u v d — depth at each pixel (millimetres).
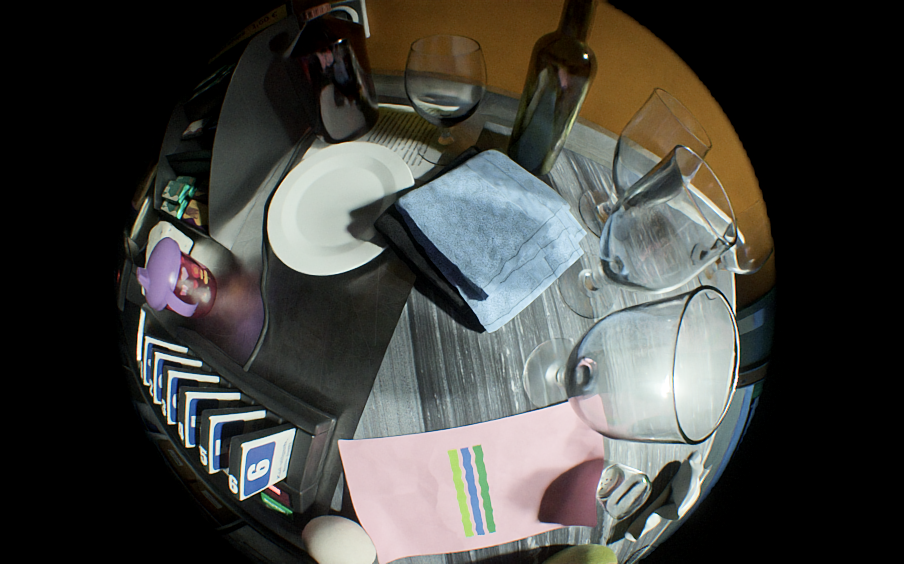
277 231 263
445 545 190
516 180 260
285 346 246
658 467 205
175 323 247
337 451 220
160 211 263
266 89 210
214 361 193
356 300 260
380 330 252
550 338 250
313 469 189
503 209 249
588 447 211
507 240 241
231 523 601
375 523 189
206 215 256
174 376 128
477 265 230
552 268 255
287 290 262
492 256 236
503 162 267
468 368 242
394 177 281
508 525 197
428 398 235
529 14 169
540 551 184
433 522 199
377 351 247
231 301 258
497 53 244
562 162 308
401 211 237
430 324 253
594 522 160
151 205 314
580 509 184
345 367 243
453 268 239
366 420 228
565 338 250
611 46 160
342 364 243
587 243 277
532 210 249
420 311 256
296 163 308
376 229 248
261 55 161
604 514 193
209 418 116
